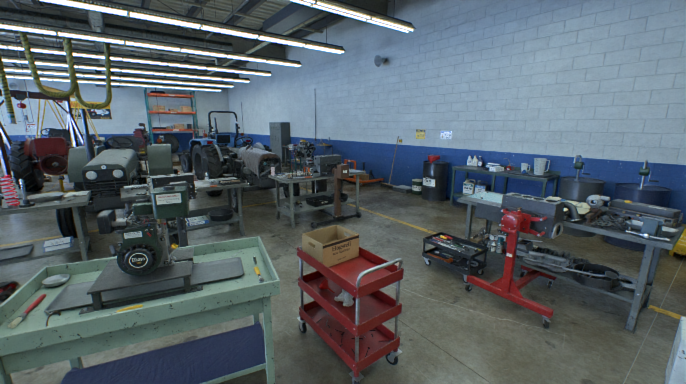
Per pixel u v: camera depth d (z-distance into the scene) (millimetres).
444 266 3721
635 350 2340
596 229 2636
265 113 15215
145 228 1542
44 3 8803
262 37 6813
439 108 7088
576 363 2211
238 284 1716
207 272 1846
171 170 5961
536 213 2741
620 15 4434
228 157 7588
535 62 5387
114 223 1547
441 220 5510
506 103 5872
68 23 7046
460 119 6695
